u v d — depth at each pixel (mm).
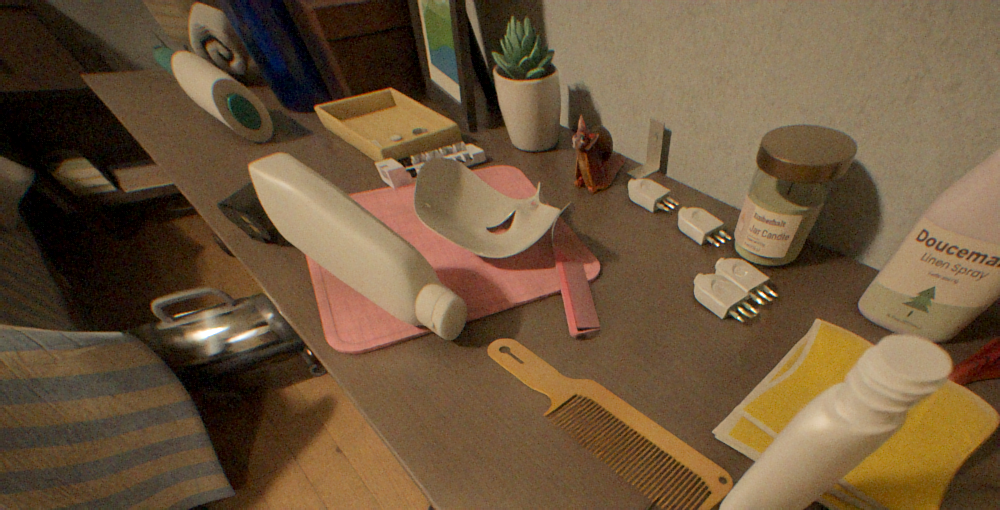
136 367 884
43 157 1707
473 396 284
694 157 442
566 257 366
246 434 1263
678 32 386
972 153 295
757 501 185
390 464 1204
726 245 390
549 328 324
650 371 297
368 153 478
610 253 382
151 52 1790
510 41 432
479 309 330
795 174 297
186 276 1690
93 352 829
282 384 1378
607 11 425
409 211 414
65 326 1038
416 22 526
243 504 1132
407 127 523
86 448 845
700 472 246
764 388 278
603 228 407
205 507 1127
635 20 409
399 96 539
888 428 131
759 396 274
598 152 427
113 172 1817
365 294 299
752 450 253
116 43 1738
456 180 402
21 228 1261
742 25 348
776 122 367
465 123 522
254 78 599
